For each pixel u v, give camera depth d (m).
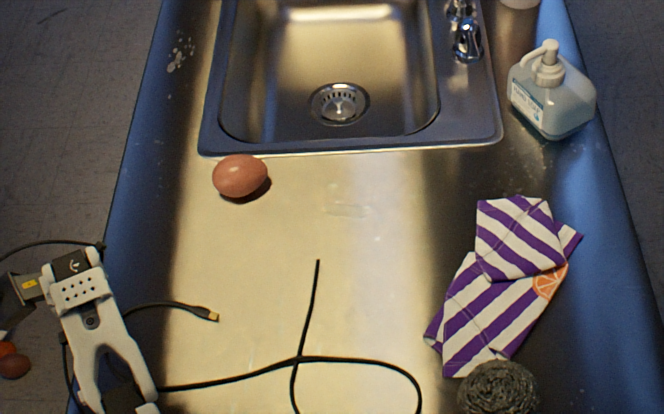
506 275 1.098
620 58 2.836
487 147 1.300
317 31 1.821
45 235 2.302
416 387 0.990
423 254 1.150
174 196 1.234
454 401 0.981
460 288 1.093
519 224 1.170
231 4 1.586
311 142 1.314
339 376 1.009
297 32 1.820
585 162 1.271
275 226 1.191
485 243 1.146
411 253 1.152
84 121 2.654
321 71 1.727
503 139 1.312
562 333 1.048
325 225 1.191
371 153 1.296
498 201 1.211
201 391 0.992
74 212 2.368
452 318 1.059
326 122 1.615
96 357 0.738
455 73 1.428
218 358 1.028
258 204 1.222
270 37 1.794
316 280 1.114
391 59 1.748
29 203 2.392
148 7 3.107
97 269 0.776
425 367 1.017
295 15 1.843
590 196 1.220
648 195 2.382
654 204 2.356
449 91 1.395
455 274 1.123
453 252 1.151
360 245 1.164
